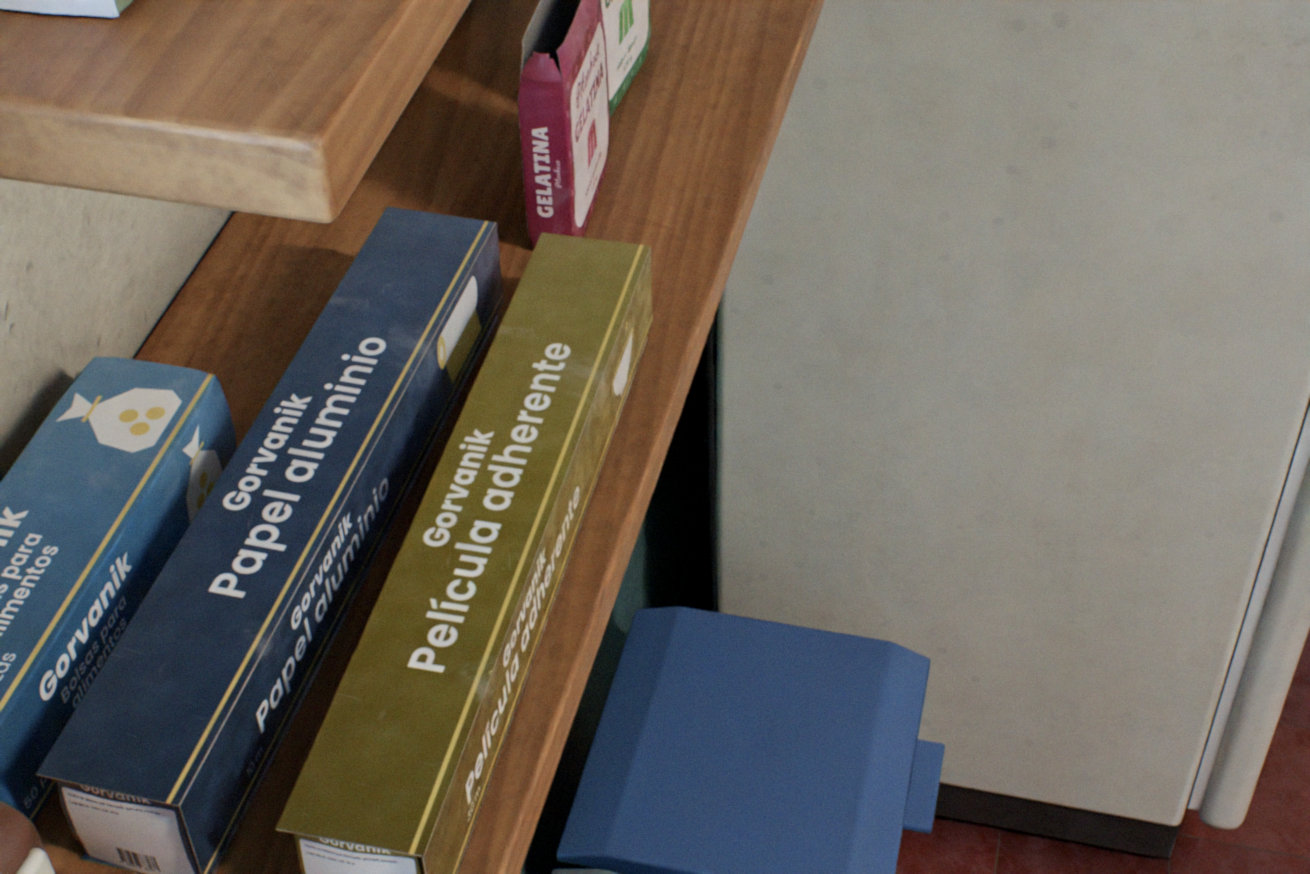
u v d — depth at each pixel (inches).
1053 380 66.56
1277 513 68.87
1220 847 85.61
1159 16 56.10
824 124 61.58
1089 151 59.84
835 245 64.84
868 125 61.19
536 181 32.83
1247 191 59.44
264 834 24.86
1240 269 61.49
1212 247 61.18
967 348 66.52
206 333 32.50
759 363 69.39
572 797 75.16
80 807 23.63
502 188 35.51
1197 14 55.76
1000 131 60.14
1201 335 63.67
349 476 27.01
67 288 29.72
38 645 24.67
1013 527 71.95
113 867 24.52
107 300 31.06
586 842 64.83
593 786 66.73
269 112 14.80
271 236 34.52
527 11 40.26
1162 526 70.05
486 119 37.24
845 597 76.96
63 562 25.77
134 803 23.26
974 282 64.47
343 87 15.06
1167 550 70.81
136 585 26.80
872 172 62.40
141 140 14.93
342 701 24.08
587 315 29.72
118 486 26.85
